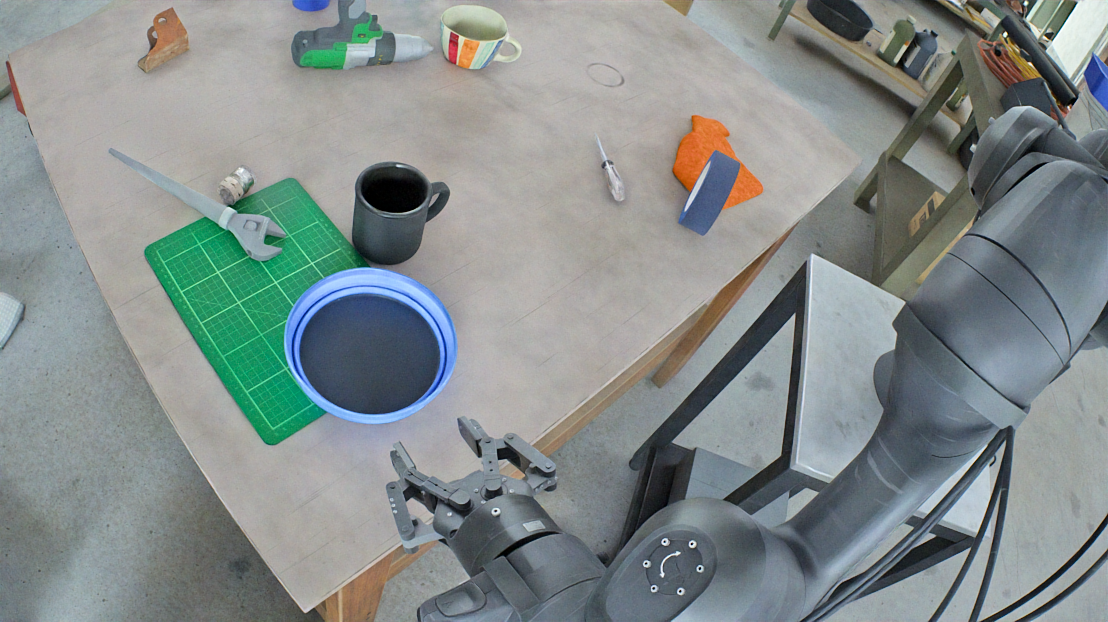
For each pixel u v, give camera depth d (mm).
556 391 761
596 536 1502
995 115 1495
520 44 1065
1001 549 1734
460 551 472
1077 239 296
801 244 2297
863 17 3204
